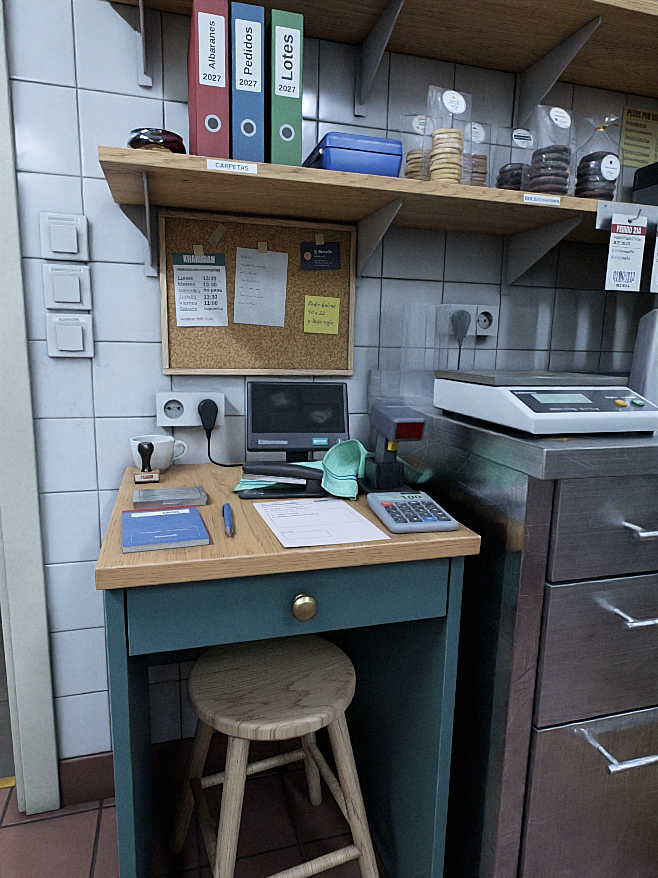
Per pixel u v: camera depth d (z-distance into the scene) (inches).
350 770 37.41
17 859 43.69
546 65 45.30
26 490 43.10
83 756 48.62
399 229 48.20
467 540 30.52
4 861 43.50
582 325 54.99
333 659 40.42
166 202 41.13
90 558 45.89
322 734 54.63
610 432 32.08
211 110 33.88
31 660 45.44
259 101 34.52
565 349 54.94
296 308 46.34
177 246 42.99
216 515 33.19
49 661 45.90
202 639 28.55
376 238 42.53
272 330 46.11
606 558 29.89
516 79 48.51
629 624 28.98
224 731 33.89
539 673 30.37
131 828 29.29
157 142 36.89
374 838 45.87
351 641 50.37
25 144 39.66
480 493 33.12
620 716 32.25
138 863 31.27
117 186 37.02
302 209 42.37
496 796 31.79
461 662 35.90
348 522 32.42
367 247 44.47
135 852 29.65
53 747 47.20
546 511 28.75
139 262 43.02
